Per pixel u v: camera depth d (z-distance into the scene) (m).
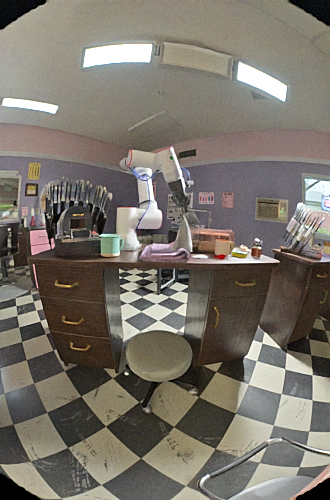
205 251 0.936
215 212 3.809
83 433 0.366
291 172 2.527
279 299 1.092
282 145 2.498
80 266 0.609
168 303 1.802
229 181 3.461
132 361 0.602
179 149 4.156
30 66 0.648
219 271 0.724
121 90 1.860
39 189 2.840
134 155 0.628
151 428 0.469
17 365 0.601
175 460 0.297
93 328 0.707
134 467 0.247
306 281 0.835
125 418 0.510
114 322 0.864
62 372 0.706
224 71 1.106
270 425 0.390
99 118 2.675
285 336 0.947
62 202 0.814
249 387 0.681
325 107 1.124
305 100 1.256
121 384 0.729
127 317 1.468
